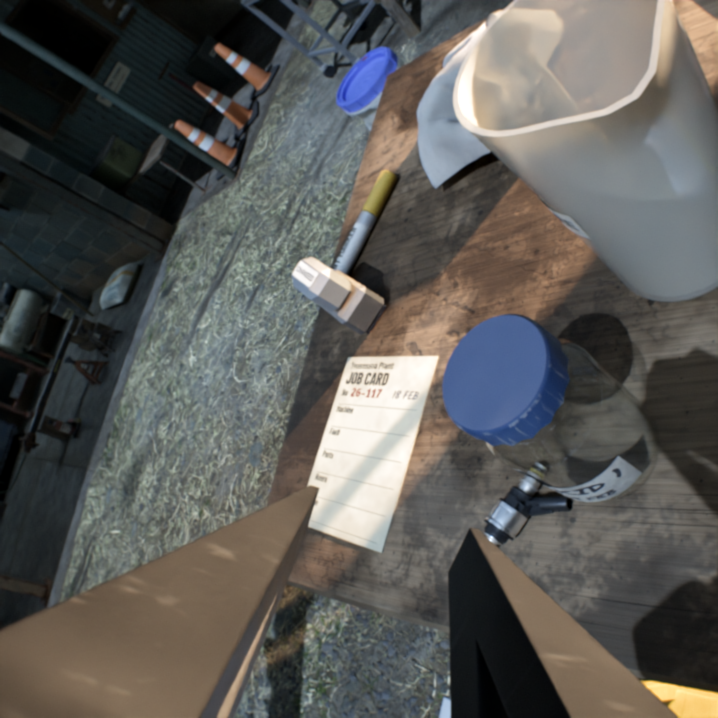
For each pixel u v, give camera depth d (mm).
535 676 59
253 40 5062
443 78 451
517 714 60
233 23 6106
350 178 2484
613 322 333
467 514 356
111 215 3885
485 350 239
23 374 5594
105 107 4401
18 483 5017
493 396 226
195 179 4333
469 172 489
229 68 4888
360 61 2263
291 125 3298
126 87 4529
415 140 574
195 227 3824
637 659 248
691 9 371
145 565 56
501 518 313
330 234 2408
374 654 1399
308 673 1533
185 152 4893
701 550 248
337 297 471
